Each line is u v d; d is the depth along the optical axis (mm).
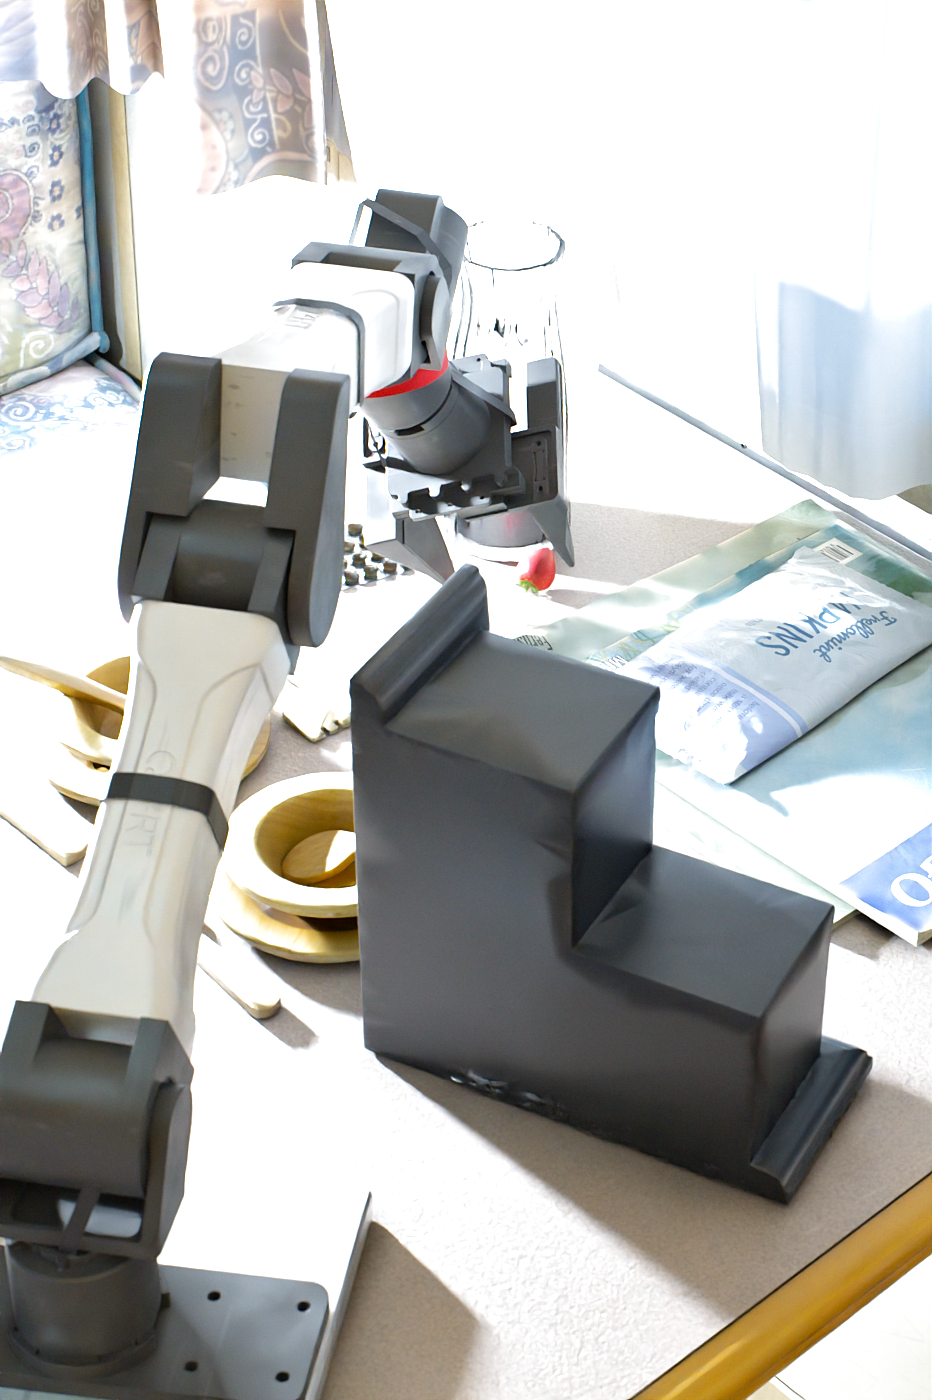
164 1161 1188
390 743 1314
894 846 1591
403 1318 1298
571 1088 1389
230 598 1305
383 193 1604
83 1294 1196
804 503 1874
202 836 1250
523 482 1663
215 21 1964
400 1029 1417
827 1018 1485
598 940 1346
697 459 1923
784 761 1646
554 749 1307
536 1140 1396
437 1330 1294
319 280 1470
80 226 2401
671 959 1339
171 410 1309
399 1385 1266
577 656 1719
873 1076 1453
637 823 1374
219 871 1521
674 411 1993
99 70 2167
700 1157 1378
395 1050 1427
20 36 2136
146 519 1308
